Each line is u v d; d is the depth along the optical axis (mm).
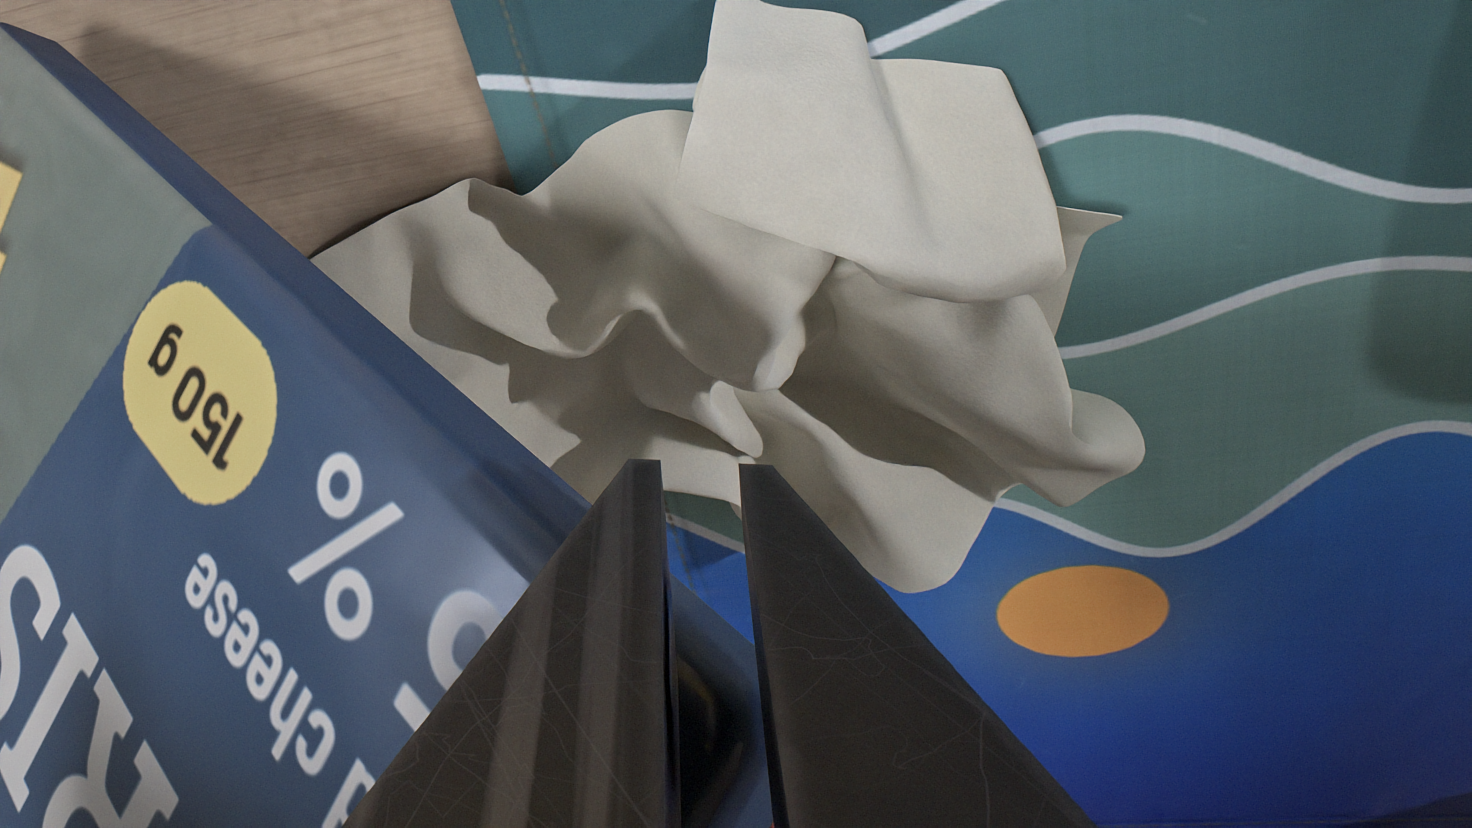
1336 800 271
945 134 178
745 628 267
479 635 91
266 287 122
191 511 117
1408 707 250
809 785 55
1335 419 211
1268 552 231
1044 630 253
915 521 213
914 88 181
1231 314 202
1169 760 272
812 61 175
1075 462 189
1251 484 222
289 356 115
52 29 206
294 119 210
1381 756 260
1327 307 198
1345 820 275
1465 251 189
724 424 209
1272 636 244
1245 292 199
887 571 218
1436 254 190
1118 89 182
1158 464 223
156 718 110
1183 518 229
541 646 67
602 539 77
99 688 117
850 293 202
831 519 225
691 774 78
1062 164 191
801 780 55
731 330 190
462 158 209
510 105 199
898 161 171
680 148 190
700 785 77
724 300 187
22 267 152
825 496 221
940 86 180
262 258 127
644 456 222
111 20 204
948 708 59
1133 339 208
